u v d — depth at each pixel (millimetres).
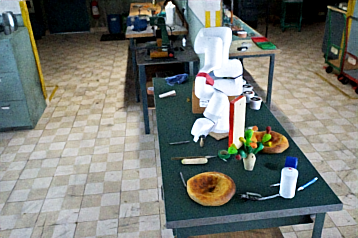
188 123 2145
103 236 2373
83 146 3459
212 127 1725
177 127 2104
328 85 4654
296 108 4057
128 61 5955
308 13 8512
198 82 1675
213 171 1685
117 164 3151
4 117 3721
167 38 3732
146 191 2790
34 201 2730
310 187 1550
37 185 2914
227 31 1798
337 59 5063
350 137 3425
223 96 1628
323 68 5042
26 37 3836
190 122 2156
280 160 1749
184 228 1469
